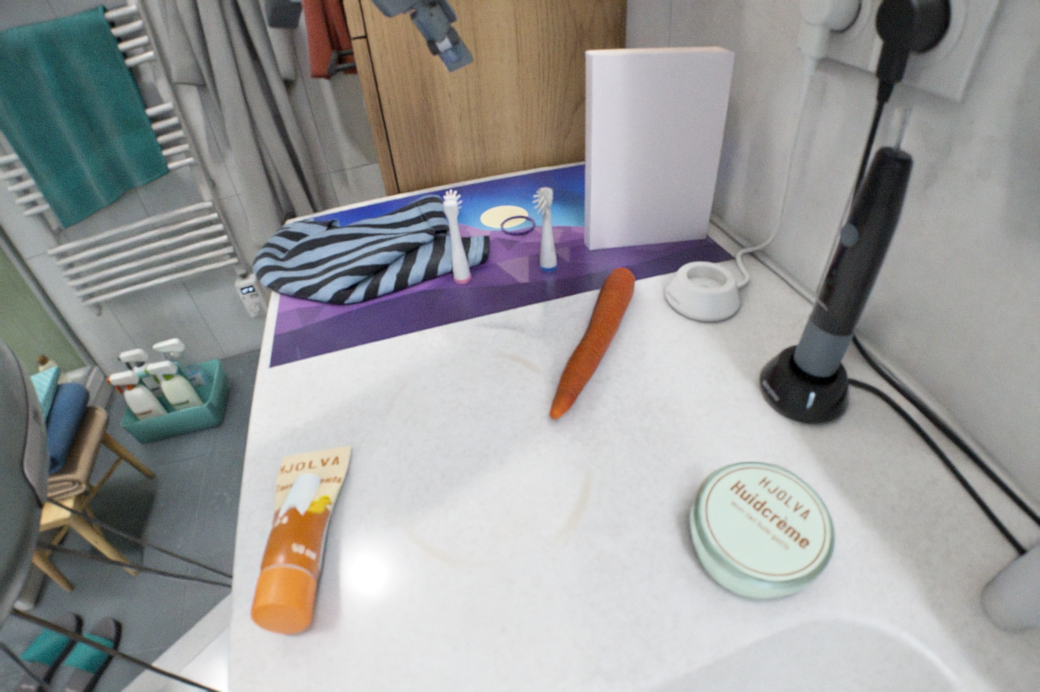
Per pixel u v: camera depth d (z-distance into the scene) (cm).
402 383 37.7
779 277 44.9
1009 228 23.6
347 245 51.2
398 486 30.7
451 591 25.5
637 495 29.1
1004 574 20.1
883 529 25.5
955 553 23.6
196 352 171.8
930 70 24.7
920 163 28.4
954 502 26.0
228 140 131.2
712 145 43.9
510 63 59.3
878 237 23.9
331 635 23.8
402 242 49.1
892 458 29.0
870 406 32.5
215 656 78.1
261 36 110.7
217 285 158.5
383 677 22.2
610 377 36.7
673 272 46.4
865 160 29.8
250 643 23.4
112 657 95.2
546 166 70.1
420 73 57.1
